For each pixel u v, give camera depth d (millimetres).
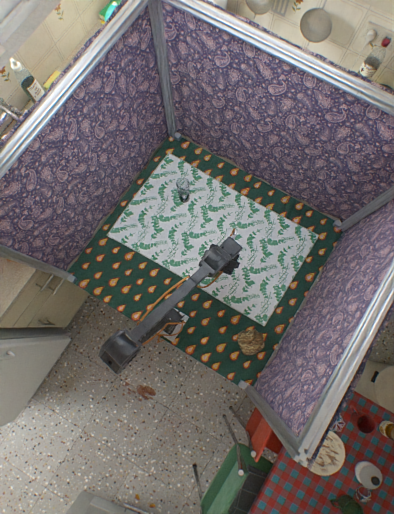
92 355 2223
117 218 1555
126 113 1212
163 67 1190
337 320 992
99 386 2182
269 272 1504
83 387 2181
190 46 1081
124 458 2094
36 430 2125
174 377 2197
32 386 1923
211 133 1478
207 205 1570
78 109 978
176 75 1253
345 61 1619
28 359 1658
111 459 2092
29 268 1432
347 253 1288
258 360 1424
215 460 2094
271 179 1548
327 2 1422
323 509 1378
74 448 2104
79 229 1385
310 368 976
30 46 1448
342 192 1335
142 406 2158
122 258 1515
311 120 1076
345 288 1092
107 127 1159
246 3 1540
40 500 2043
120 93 1112
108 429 2128
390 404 1804
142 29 1032
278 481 1399
